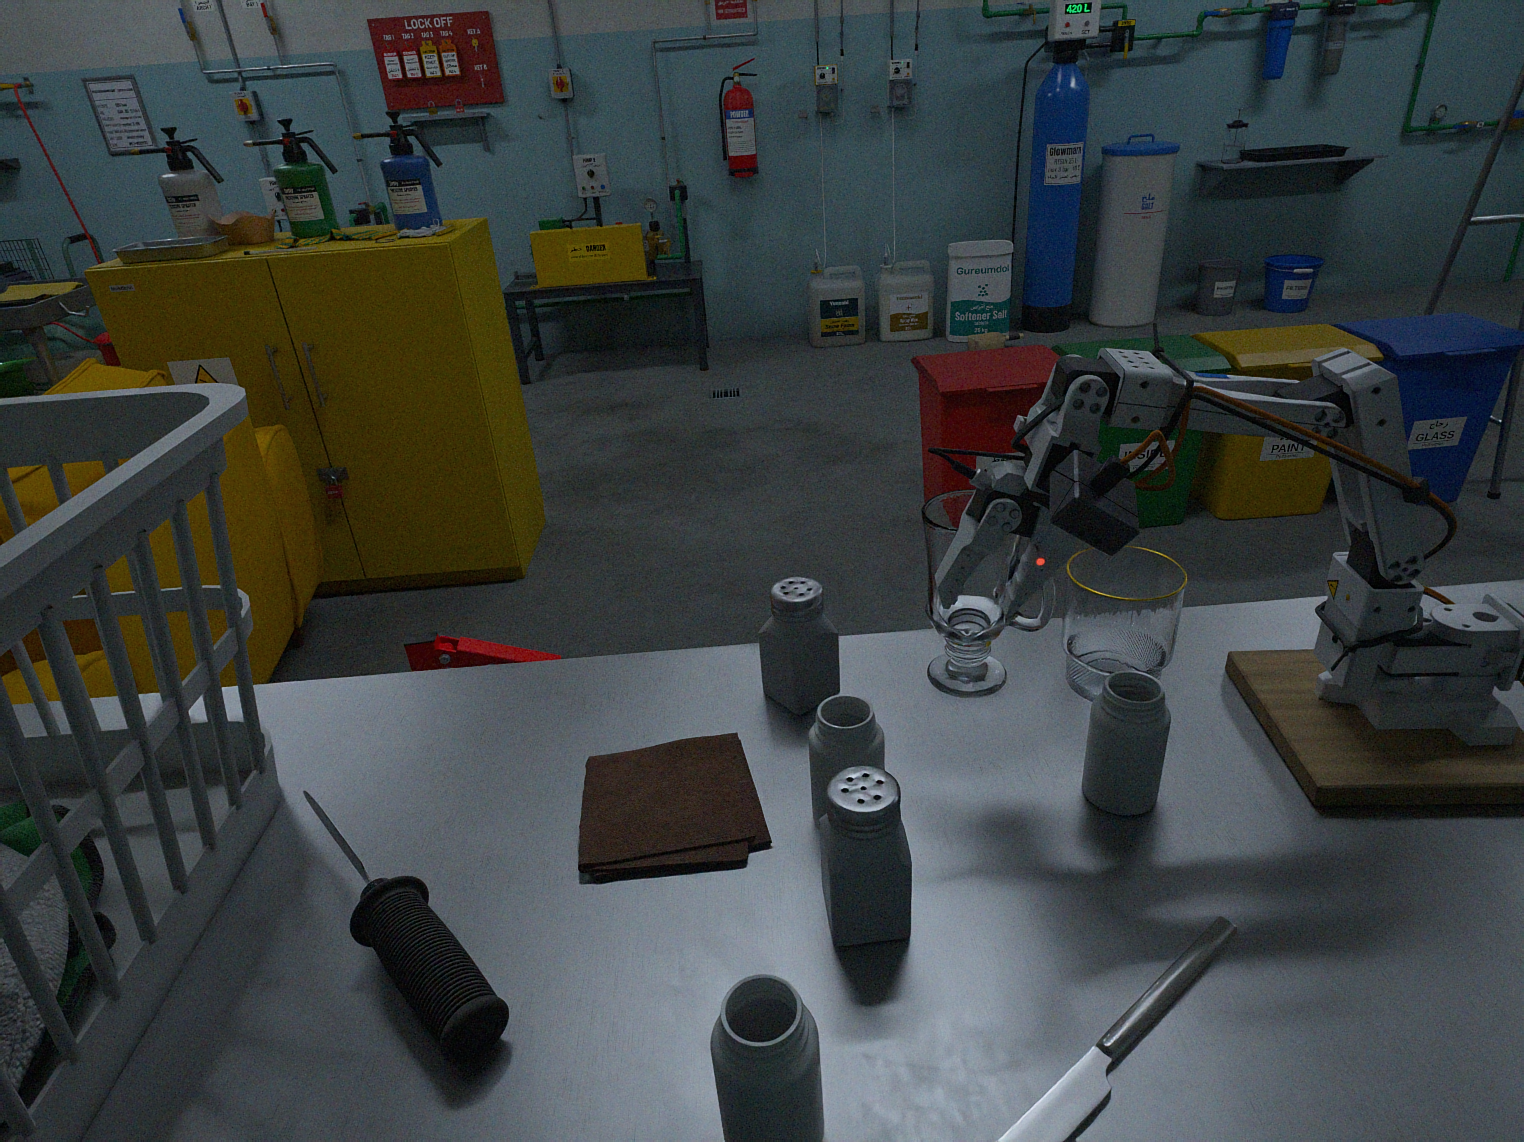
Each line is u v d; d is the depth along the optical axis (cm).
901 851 49.8
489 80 445.5
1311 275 477.5
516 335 449.9
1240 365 259.1
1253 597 246.2
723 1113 41.0
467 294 244.5
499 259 486.2
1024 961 50.8
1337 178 489.5
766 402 413.5
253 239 248.9
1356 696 61.7
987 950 51.5
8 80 436.4
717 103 457.3
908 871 49.9
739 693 74.1
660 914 55.1
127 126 447.4
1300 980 48.7
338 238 246.5
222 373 243.0
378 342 241.5
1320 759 60.7
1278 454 274.4
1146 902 53.7
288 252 233.1
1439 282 301.9
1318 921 51.8
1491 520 275.3
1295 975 49.0
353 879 59.1
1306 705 65.6
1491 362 263.7
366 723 73.7
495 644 169.1
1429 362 261.9
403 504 263.2
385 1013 50.4
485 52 440.0
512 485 274.5
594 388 448.3
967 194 483.8
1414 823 57.7
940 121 466.7
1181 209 493.2
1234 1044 45.9
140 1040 49.9
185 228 250.7
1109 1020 47.4
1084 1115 42.9
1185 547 272.5
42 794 41.5
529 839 61.3
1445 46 463.2
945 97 461.7
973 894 55.0
